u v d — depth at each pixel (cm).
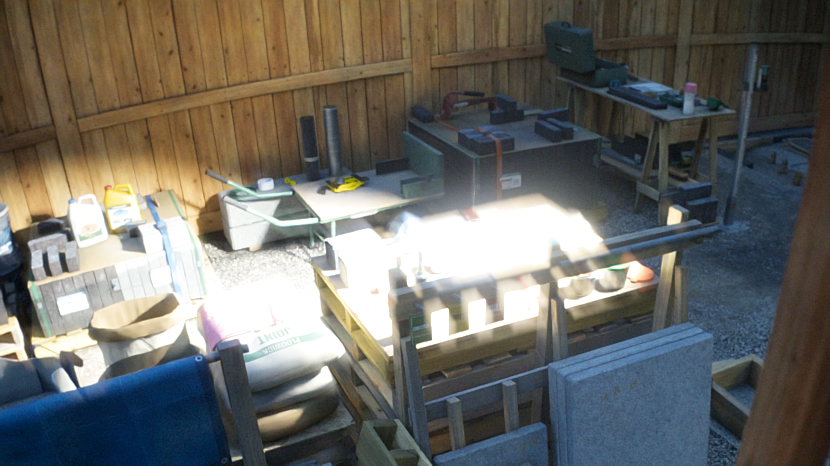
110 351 259.6
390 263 279.0
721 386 342.2
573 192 481.6
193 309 416.0
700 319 398.8
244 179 497.7
